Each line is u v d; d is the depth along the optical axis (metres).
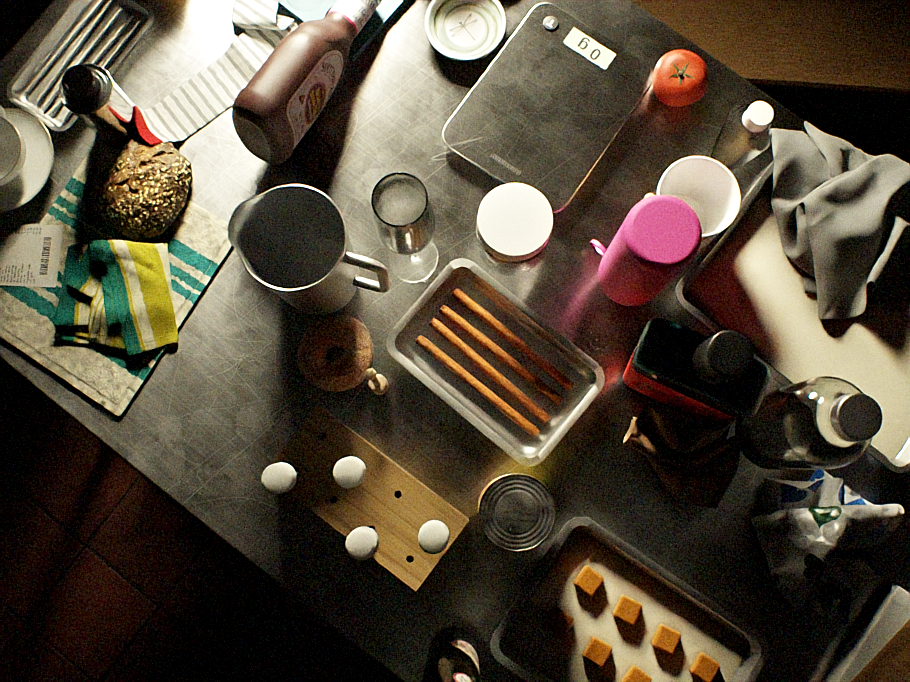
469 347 0.993
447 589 0.965
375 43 1.060
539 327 0.985
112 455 1.884
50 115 1.048
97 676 1.816
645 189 1.031
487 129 1.024
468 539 0.973
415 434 0.990
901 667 0.919
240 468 0.986
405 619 0.960
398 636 0.958
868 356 0.995
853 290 0.999
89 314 0.991
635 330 1.006
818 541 0.907
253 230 0.890
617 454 0.986
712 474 0.952
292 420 0.993
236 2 1.066
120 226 1.023
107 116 0.965
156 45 1.062
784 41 1.545
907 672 0.918
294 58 0.934
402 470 0.925
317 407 0.935
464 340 1.005
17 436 1.891
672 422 0.936
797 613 0.959
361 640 0.957
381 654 0.955
